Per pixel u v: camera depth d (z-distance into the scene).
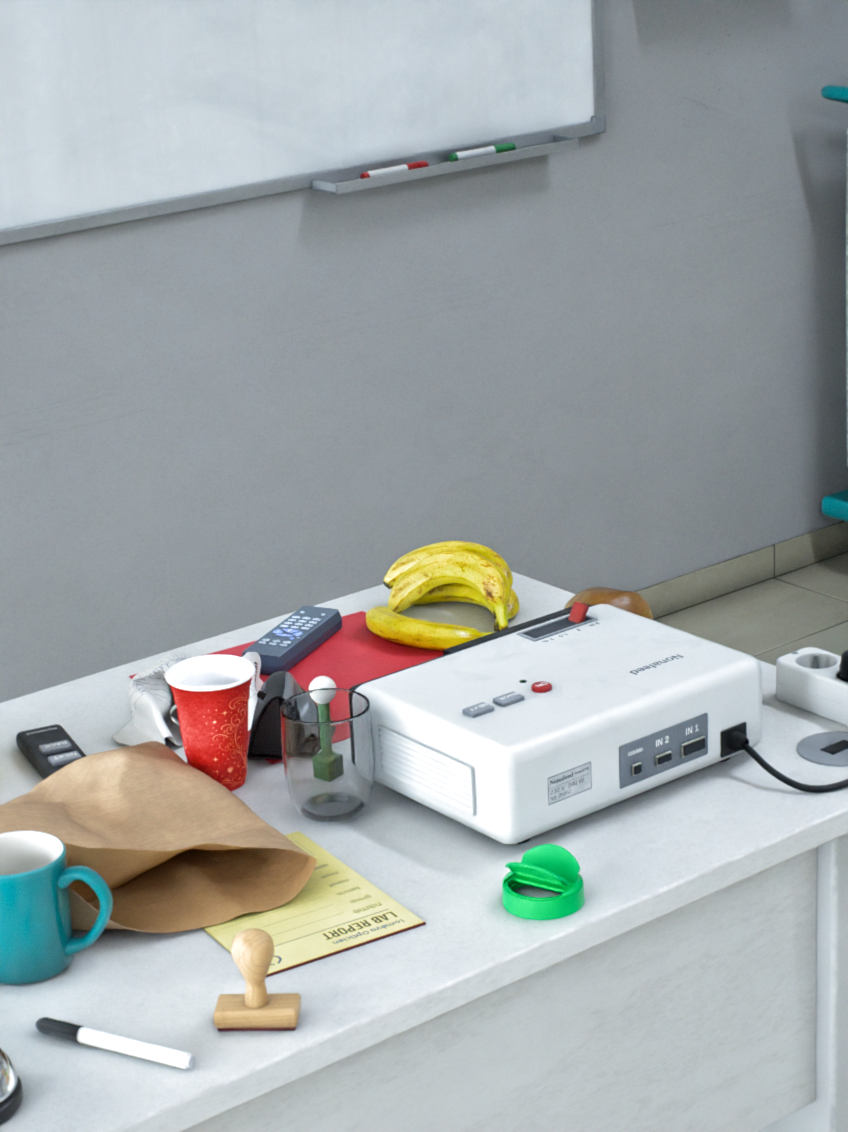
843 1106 2.395
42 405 3.702
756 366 4.678
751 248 4.594
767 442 4.748
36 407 3.696
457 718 2.072
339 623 2.550
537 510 4.403
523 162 4.191
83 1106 1.699
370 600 2.644
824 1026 2.366
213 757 2.167
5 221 3.571
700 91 4.415
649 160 4.376
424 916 1.943
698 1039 2.265
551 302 4.307
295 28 3.812
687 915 2.213
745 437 4.705
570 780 2.051
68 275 3.677
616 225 4.362
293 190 3.878
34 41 3.533
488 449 4.294
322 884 2.000
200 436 3.899
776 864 2.052
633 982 2.188
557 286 4.307
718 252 4.541
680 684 2.123
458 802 2.060
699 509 4.671
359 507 4.140
